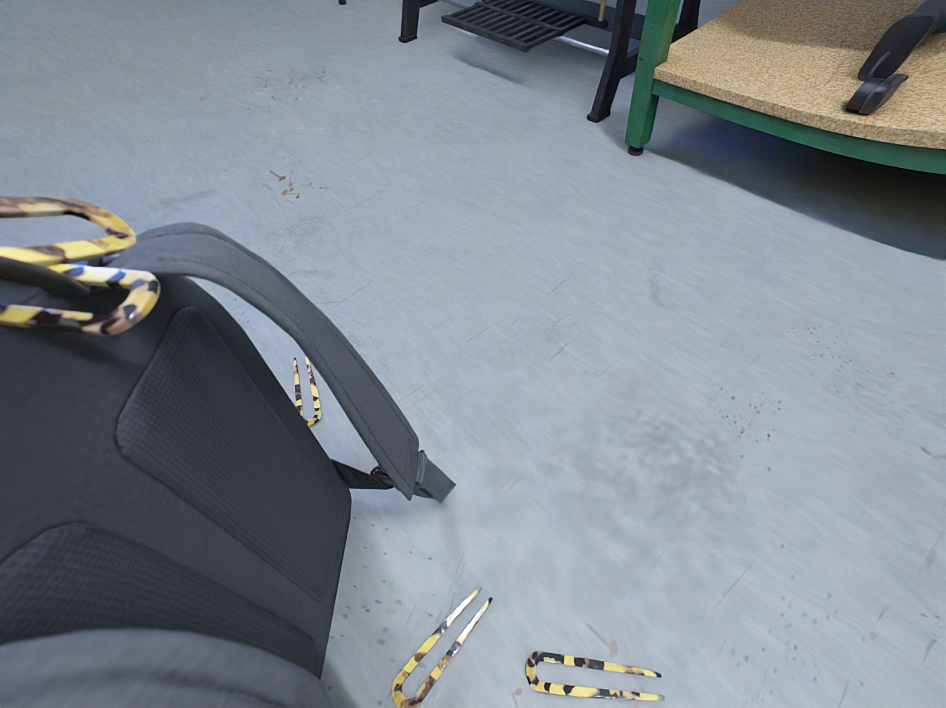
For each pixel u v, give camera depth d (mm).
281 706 183
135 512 268
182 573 297
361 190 1051
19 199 238
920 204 914
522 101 1260
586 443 654
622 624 522
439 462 648
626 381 712
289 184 1079
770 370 711
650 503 600
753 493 602
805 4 1027
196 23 1674
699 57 944
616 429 665
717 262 855
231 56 1526
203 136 1231
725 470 621
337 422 695
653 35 898
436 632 522
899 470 614
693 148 1082
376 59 1473
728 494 602
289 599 438
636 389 703
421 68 1417
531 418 682
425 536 590
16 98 1310
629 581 548
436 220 973
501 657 509
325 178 1087
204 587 316
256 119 1275
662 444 648
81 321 207
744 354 731
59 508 233
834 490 600
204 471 313
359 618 539
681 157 1062
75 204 251
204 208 1039
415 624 532
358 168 1105
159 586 277
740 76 886
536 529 588
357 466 651
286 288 307
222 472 331
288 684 181
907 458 623
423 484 560
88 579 240
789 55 915
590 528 585
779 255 858
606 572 555
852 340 737
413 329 797
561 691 486
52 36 1530
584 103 1235
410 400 711
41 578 225
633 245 895
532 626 525
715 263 854
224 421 335
